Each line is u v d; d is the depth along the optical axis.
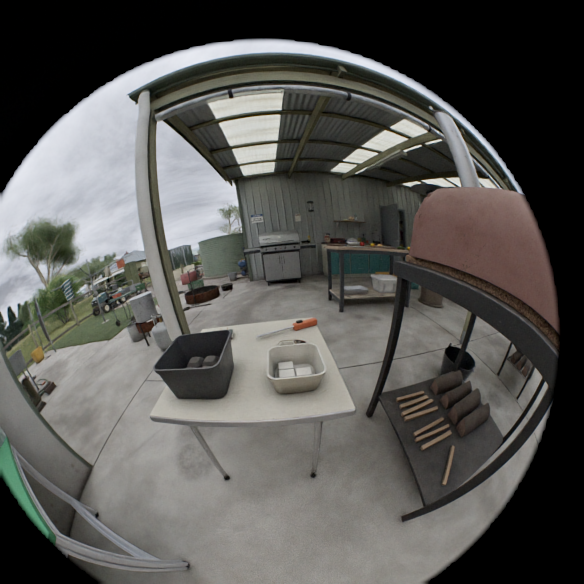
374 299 2.685
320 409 0.394
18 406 0.244
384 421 0.882
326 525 0.460
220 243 6.074
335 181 3.467
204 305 3.529
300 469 0.755
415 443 0.536
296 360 0.542
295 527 0.481
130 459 0.800
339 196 3.690
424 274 0.409
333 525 0.451
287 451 0.864
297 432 0.965
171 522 0.486
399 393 0.818
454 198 0.223
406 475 0.540
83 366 1.959
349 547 0.323
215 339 0.575
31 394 0.901
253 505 0.606
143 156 0.572
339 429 0.924
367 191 3.474
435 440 0.484
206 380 0.421
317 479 0.687
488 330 1.250
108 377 1.655
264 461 0.826
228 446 0.930
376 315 2.154
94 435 0.917
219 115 0.937
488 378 0.726
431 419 0.599
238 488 0.694
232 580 0.228
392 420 0.689
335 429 0.931
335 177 3.400
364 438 0.827
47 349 3.331
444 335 1.465
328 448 0.833
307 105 0.795
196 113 0.795
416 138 0.692
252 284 4.598
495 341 1.019
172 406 0.452
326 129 1.320
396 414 0.710
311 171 3.277
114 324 3.679
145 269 9.557
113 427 1.025
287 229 4.248
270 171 3.305
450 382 0.683
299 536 0.436
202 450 0.909
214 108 0.782
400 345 1.504
